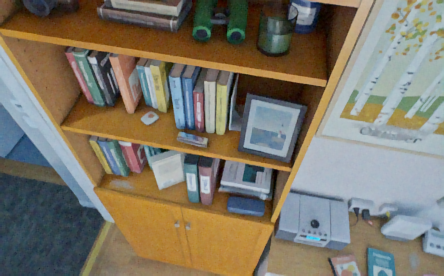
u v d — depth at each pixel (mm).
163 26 690
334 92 981
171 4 676
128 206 1362
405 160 1210
